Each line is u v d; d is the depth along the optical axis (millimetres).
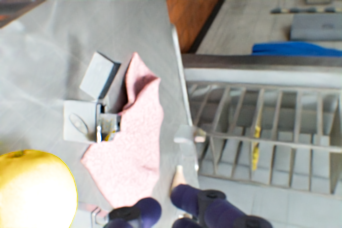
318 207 2867
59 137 278
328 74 2362
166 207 561
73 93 290
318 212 2829
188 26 3236
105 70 260
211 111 3009
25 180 187
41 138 258
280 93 2471
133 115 362
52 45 259
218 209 103
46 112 261
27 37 234
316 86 2463
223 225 97
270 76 2537
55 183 198
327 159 2932
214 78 2733
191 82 2763
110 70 258
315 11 3502
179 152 598
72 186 215
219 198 109
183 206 116
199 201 110
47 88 259
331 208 2838
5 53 218
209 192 113
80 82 298
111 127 265
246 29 3472
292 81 2503
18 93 232
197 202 112
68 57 279
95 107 267
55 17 259
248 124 2964
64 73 276
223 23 3694
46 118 261
